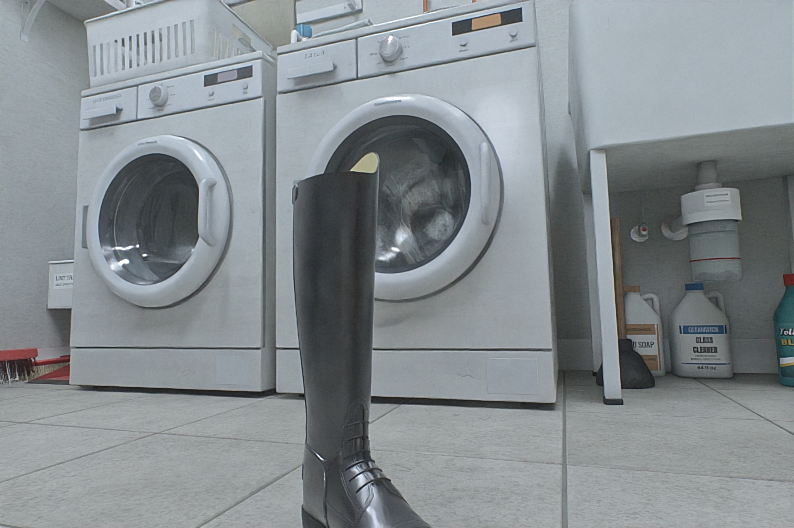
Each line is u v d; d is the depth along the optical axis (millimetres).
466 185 995
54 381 1496
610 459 634
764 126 926
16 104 1641
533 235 968
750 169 1211
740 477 562
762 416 861
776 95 920
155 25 1338
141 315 1275
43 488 573
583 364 1530
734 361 1400
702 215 1095
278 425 867
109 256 1287
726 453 649
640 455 649
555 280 1585
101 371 1306
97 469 640
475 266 1001
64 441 788
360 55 1125
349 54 1135
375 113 1054
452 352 1003
